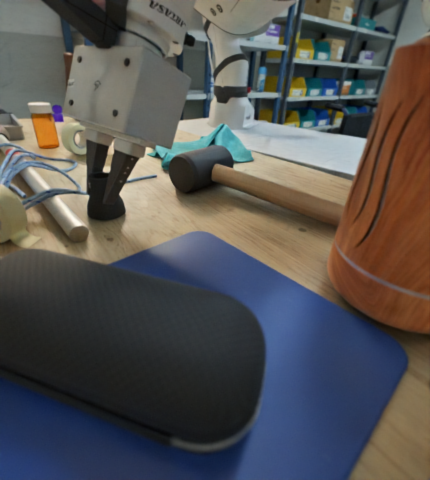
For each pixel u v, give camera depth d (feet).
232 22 0.969
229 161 1.334
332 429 0.439
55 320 0.404
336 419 0.452
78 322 0.398
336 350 0.566
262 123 3.847
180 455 0.401
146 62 0.753
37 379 0.415
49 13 5.480
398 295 0.546
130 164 0.923
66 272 0.476
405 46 0.459
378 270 0.555
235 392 0.349
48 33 5.597
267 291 0.712
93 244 0.877
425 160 0.445
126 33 0.819
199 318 0.400
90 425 0.429
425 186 0.455
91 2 0.734
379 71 12.117
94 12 0.748
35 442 0.407
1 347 0.416
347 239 0.615
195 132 3.100
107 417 0.391
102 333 0.385
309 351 0.562
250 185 1.147
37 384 0.417
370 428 0.442
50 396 0.421
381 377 0.519
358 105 13.136
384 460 0.410
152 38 0.831
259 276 0.763
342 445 0.420
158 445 0.410
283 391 0.488
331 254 0.700
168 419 0.351
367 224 0.555
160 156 1.693
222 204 1.182
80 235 0.877
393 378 0.518
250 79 9.035
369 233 0.575
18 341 0.405
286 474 0.387
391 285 0.548
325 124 10.858
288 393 0.486
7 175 1.221
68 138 1.635
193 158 1.184
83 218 1.023
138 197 1.210
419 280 0.513
